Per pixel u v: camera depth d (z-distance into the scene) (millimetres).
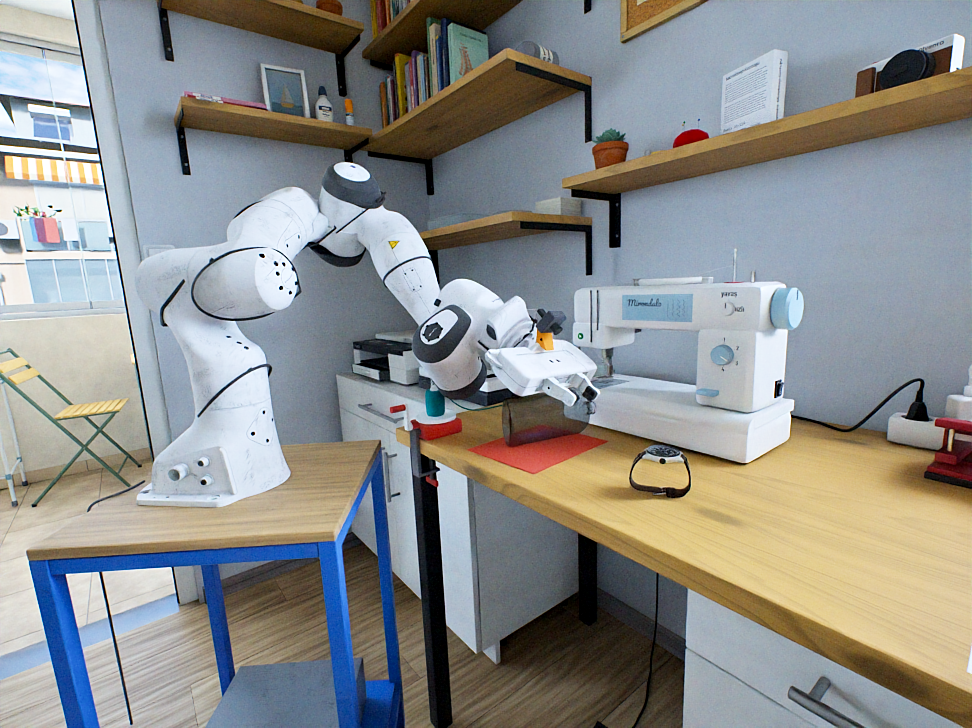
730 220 1027
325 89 1586
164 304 701
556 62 1205
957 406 709
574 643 1350
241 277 668
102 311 2906
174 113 1407
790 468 694
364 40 1724
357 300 1819
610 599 1454
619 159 1099
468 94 1275
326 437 1805
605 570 1466
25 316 2700
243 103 1363
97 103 1323
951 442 635
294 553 624
